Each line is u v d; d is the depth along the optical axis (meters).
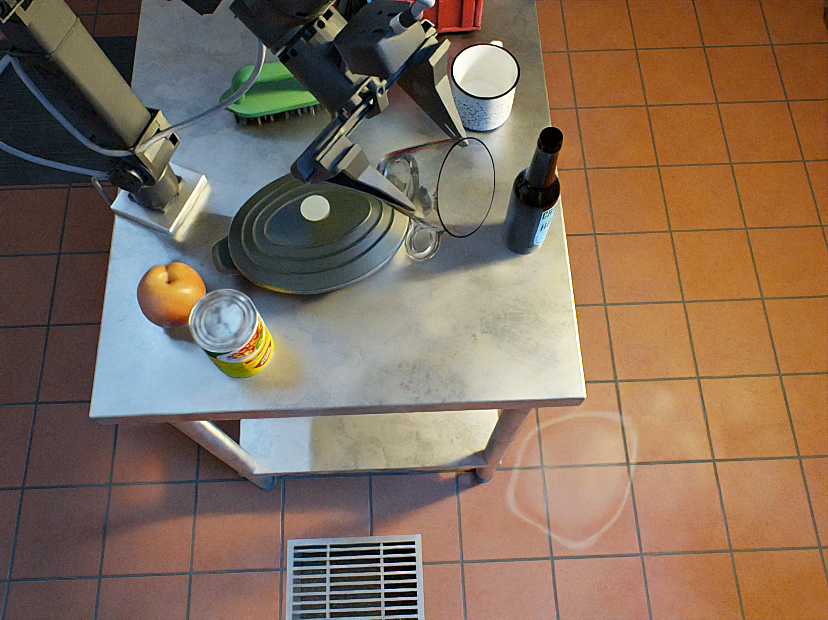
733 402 1.760
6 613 1.595
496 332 0.916
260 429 1.519
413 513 1.668
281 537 1.650
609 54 2.147
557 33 2.176
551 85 2.107
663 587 1.608
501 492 1.685
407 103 1.045
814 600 1.597
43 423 1.749
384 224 0.900
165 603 1.601
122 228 0.973
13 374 1.795
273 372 0.898
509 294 0.935
